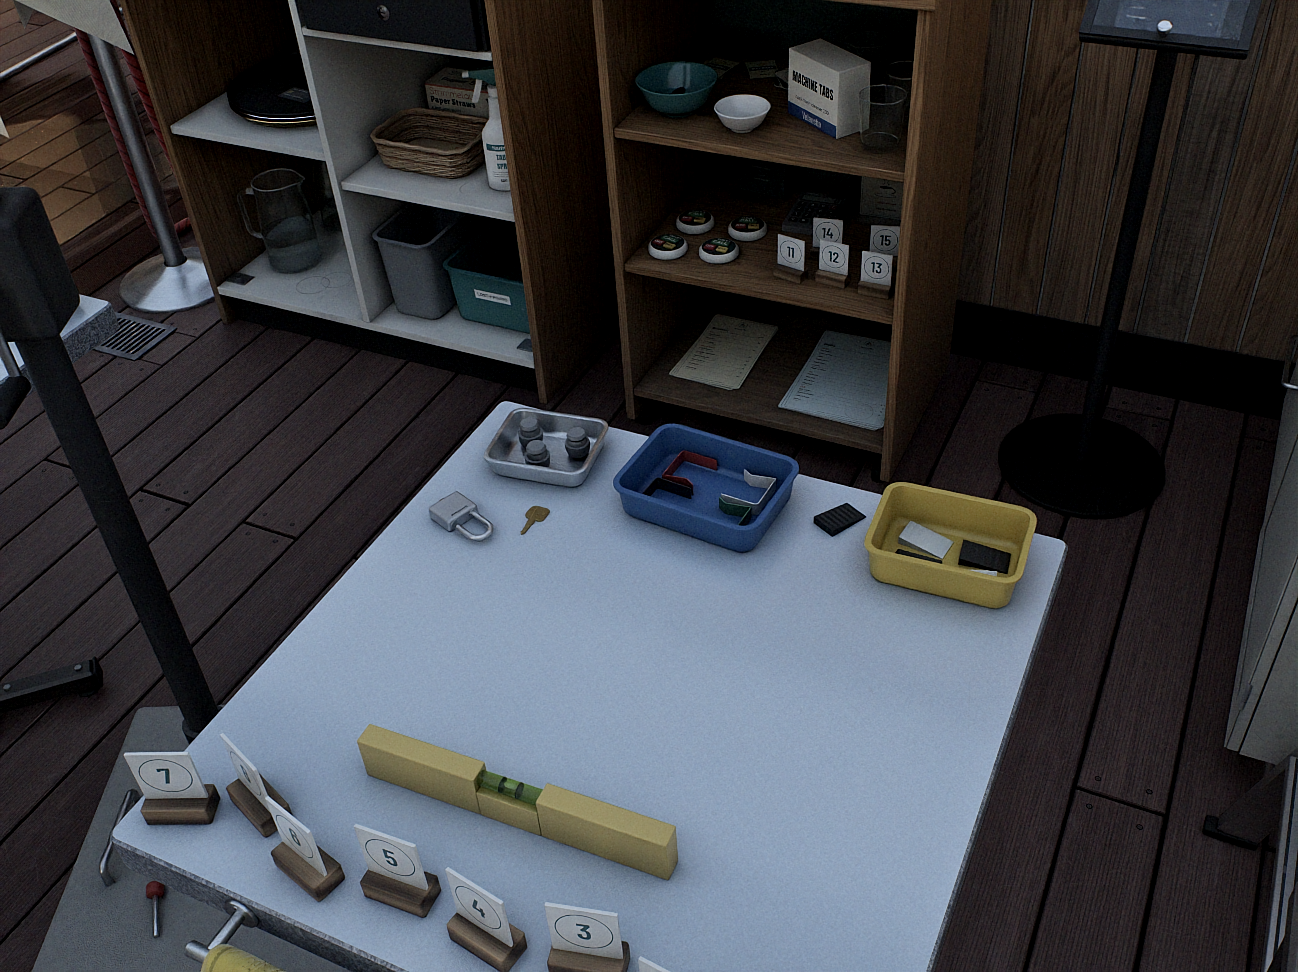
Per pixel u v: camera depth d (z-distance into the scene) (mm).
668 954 1014
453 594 1339
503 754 1175
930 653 1239
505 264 3043
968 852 1072
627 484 1418
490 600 1329
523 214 2523
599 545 1384
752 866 1070
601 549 1379
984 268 2716
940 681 1212
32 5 1083
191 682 1662
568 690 1229
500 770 1161
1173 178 2426
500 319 2844
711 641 1267
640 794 1133
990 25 2401
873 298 2336
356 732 1205
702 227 2545
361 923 1051
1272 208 2379
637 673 1241
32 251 1244
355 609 1330
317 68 2544
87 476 1428
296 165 3228
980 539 1350
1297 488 1867
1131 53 2321
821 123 2233
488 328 2865
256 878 1089
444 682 1246
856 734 1169
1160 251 2524
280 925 1071
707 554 1363
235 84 2892
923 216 2219
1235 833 1872
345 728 1209
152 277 3264
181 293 3223
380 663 1270
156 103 2777
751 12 2501
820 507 1411
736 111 2286
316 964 1750
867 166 2132
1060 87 2414
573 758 1167
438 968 1016
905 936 1014
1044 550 1339
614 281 2983
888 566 1291
